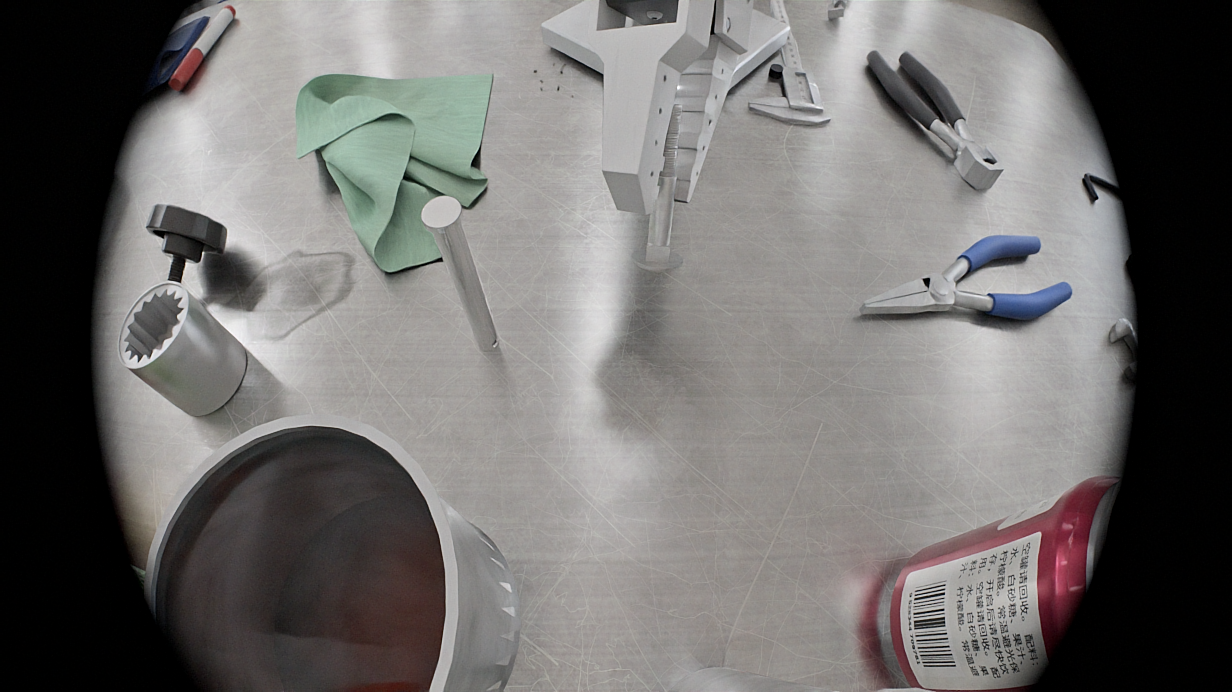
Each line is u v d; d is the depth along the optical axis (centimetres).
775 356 24.6
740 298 26.4
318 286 26.0
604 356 24.3
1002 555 12.6
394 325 24.9
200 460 20.8
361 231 26.6
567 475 21.3
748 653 17.9
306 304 25.4
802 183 31.2
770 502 20.9
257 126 33.4
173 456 20.7
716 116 19.8
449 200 17.3
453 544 10.3
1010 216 30.8
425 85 35.5
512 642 17.0
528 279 26.6
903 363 24.6
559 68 37.0
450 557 10.2
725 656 17.9
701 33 15.2
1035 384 24.1
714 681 13.3
